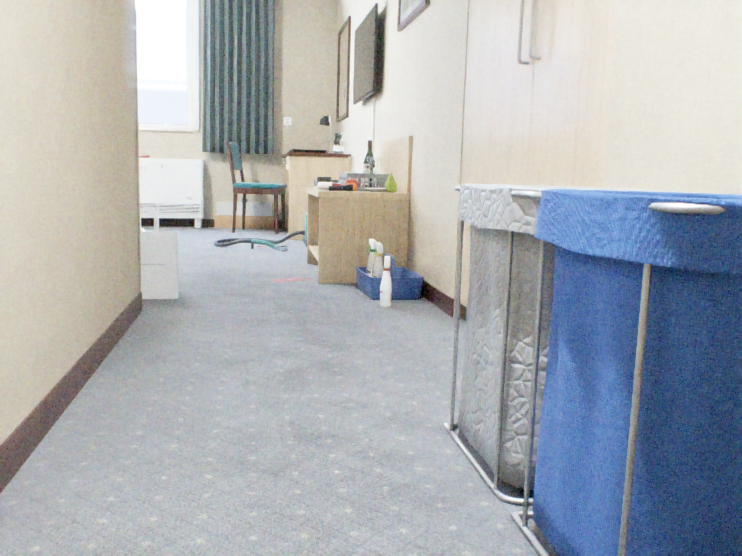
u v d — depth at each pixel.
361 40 5.206
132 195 2.780
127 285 2.680
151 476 1.399
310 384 2.038
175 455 1.505
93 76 2.082
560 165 2.013
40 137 1.565
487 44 2.646
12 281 1.387
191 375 2.091
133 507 1.269
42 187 1.583
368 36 4.892
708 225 0.792
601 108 1.777
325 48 7.361
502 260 1.365
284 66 7.324
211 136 7.179
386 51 4.623
